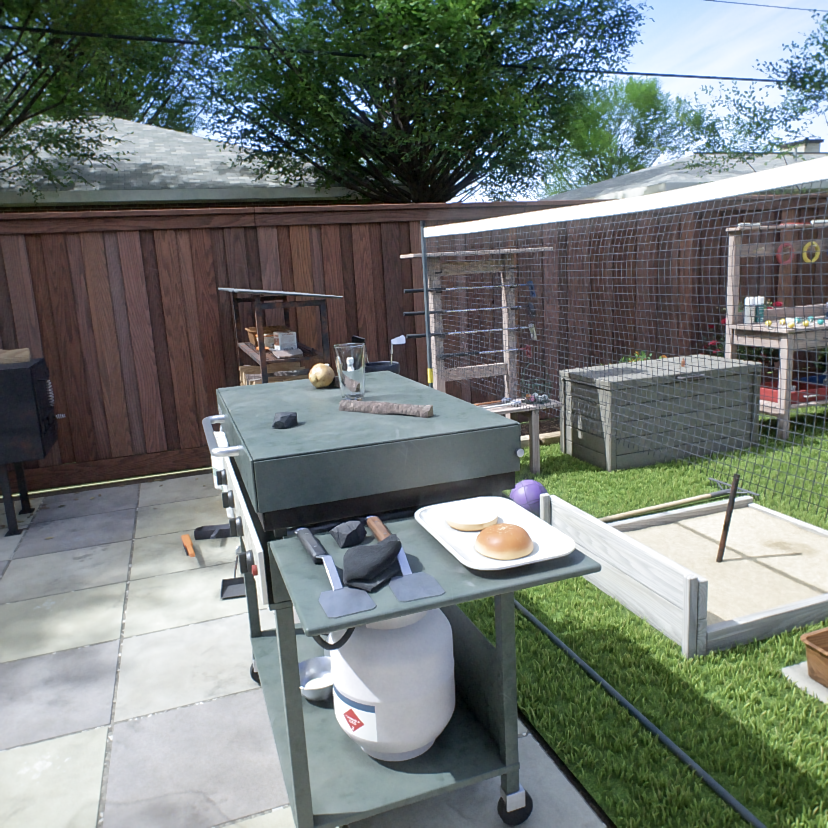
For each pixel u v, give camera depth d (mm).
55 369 4729
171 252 4836
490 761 1684
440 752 1725
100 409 4867
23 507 4314
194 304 4959
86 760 2037
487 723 1780
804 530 3298
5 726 2217
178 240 4853
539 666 2350
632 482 4256
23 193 10603
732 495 2960
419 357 5584
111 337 4798
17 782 1962
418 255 4151
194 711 2241
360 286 5329
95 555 3580
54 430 4273
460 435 1458
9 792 1925
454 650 1954
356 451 1387
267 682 2062
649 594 2589
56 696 2364
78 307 4712
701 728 2025
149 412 4963
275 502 1348
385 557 1140
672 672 2287
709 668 2308
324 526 1555
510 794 1683
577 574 1144
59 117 9601
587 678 2264
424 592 1088
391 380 2159
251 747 2054
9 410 3806
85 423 4833
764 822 1682
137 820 1800
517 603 2785
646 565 2585
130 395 4918
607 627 2606
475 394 5811
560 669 2350
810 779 1809
